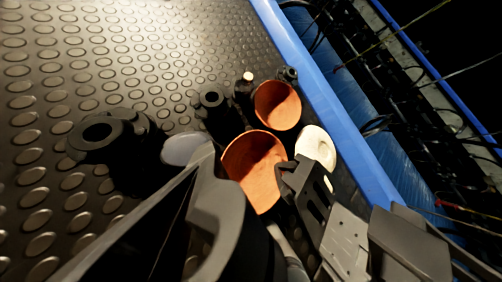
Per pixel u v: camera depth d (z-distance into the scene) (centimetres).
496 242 177.2
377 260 7.8
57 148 13.8
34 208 11.9
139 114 15.1
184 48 24.9
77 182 13.5
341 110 32.9
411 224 7.7
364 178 30.0
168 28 25.1
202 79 24.0
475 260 6.7
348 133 31.0
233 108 24.5
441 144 188.1
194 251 15.2
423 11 237.5
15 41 15.5
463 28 210.5
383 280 6.4
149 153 16.8
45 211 12.1
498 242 175.7
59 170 13.3
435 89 156.1
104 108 16.6
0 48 14.8
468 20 198.3
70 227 12.3
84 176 13.8
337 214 11.0
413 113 201.9
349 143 31.0
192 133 18.2
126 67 19.5
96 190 13.8
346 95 198.9
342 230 10.0
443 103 158.7
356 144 30.5
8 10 16.3
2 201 11.4
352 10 220.7
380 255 7.5
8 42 15.2
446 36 226.6
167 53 23.1
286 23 38.3
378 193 29.0
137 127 14.5
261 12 39.9
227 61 28.2
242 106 25.5
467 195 184.4
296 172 10.6
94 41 19.0
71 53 17.3
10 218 11.2
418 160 197.6
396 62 197.3
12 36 15.6
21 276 10.5
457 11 203.7
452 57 229.1
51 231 11.8
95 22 20.0
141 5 24.5
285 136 27.1
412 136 178.2
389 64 187.9
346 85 212.0
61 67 16.4
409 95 188.9
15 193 11.8
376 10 178.8
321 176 10.9
